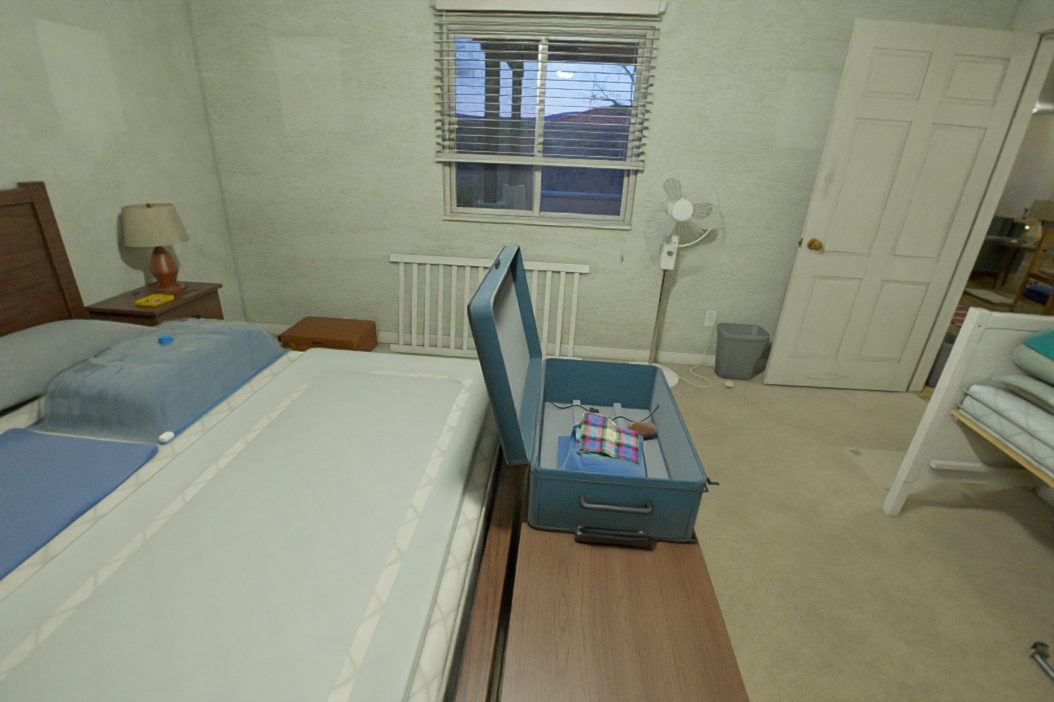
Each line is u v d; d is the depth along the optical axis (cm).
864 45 222.0
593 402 173.3
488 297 98.3
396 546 103.8
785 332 283.4
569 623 94.5
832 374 292.8
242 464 127.2
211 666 77.6
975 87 225.7
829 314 277.5
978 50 219.2
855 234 258.2
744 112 260.4
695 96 259.6
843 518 189.8
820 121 258.4
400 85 270.9
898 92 229.2
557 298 314.1
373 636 84.4
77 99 206.6
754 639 140.6
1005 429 148.3
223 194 306.1
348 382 172.6
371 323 322.7
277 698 73.7
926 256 260.5
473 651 90.8
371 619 87.4
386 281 320.3
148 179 249.2
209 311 250.5
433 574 97.5
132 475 120.6
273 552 100.6
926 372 292.5
